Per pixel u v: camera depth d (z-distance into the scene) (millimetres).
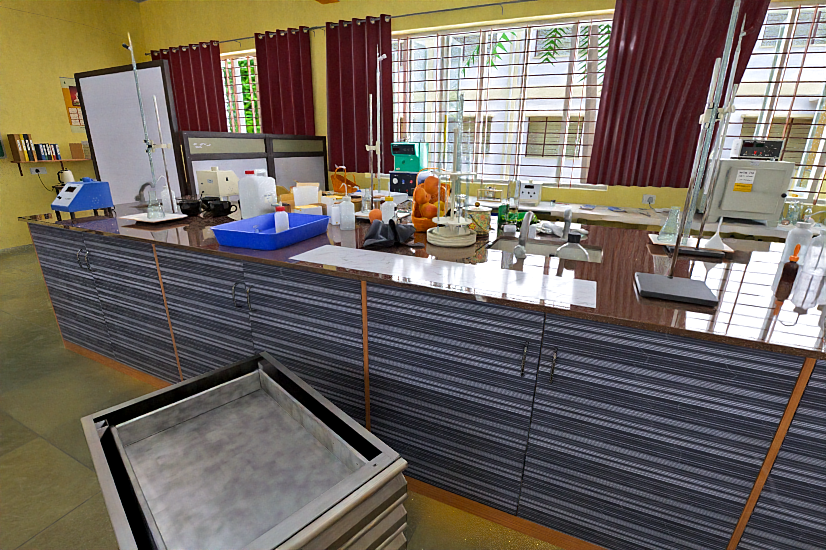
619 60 3594
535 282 1242
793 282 1283
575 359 1101
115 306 2095
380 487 847
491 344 1199
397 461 906
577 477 1210
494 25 4161
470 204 3996
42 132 5159
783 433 931
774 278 1322
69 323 2410
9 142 4836
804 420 903
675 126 3589
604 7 3595
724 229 3148
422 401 1380
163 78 3223
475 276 1290
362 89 4771
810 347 845
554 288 1191
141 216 2120
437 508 1468
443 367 1299
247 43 5358
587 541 1264
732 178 3071
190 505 871
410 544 1330
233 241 1604
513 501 1343
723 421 982
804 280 1305
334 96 4936
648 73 3493
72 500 1450
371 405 1491
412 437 1452
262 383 1286
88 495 1475
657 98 3538
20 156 4810
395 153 4363
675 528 1122
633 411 1075
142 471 958
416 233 1916
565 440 1190
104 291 2099
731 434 983
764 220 3418
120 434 1020
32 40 4891
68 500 1449
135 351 2145
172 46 5947
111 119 3694
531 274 1320
